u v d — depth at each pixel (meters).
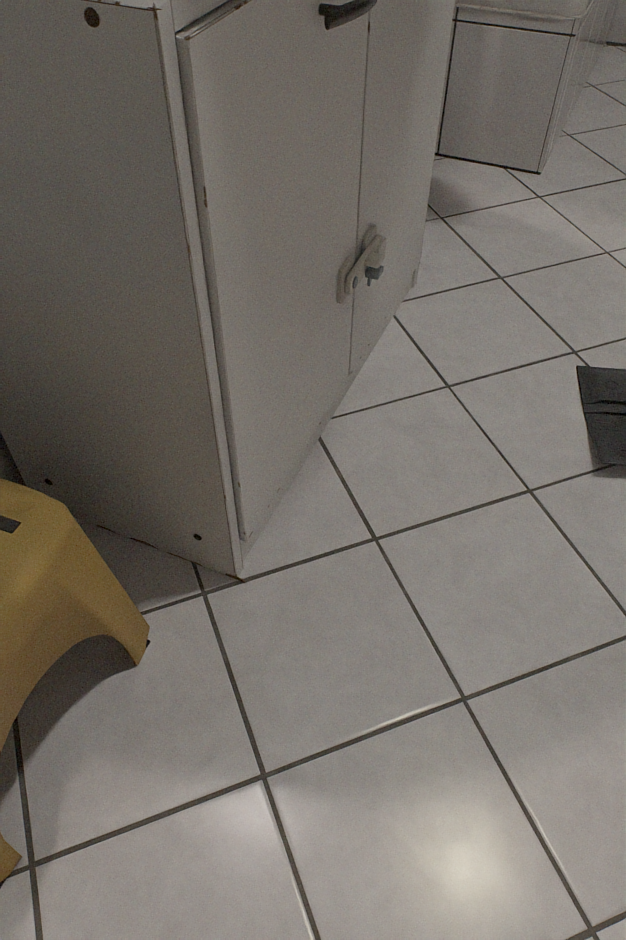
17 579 0.541
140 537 0.819
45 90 0.442
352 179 0.720
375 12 0.640
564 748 0.671
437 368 1.032
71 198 0.496
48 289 0.575
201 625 0.757
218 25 0.424
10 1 0.410
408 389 1.002
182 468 0.679
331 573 0.799
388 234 0.904
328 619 0.761
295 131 0.565
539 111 1.331
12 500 0.591
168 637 0.748
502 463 0.908
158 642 0.744
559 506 0.861
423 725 0.685
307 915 0.584
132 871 0.604
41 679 0.718
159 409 0.627
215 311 0.540
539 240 1.255
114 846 0.617
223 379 0.591
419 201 0.998
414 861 0.608
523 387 1.003
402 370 1.029
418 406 0.979
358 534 0.835
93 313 0.573
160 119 0.423
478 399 0.987
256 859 0.610
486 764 0.661
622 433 0.931
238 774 0.656
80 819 0.631
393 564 0.807
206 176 0.464
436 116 0.940
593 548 0.821
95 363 0.619
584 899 0.589
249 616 0.764
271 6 0.473
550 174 1.414
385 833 0.623
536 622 0.758
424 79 0.840
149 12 0.380
